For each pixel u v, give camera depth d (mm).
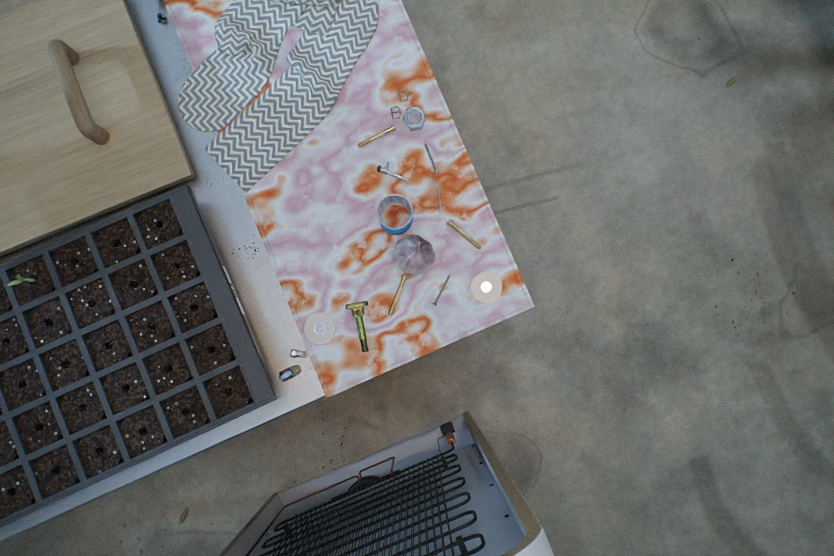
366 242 970
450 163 980
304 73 971
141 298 908
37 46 959
